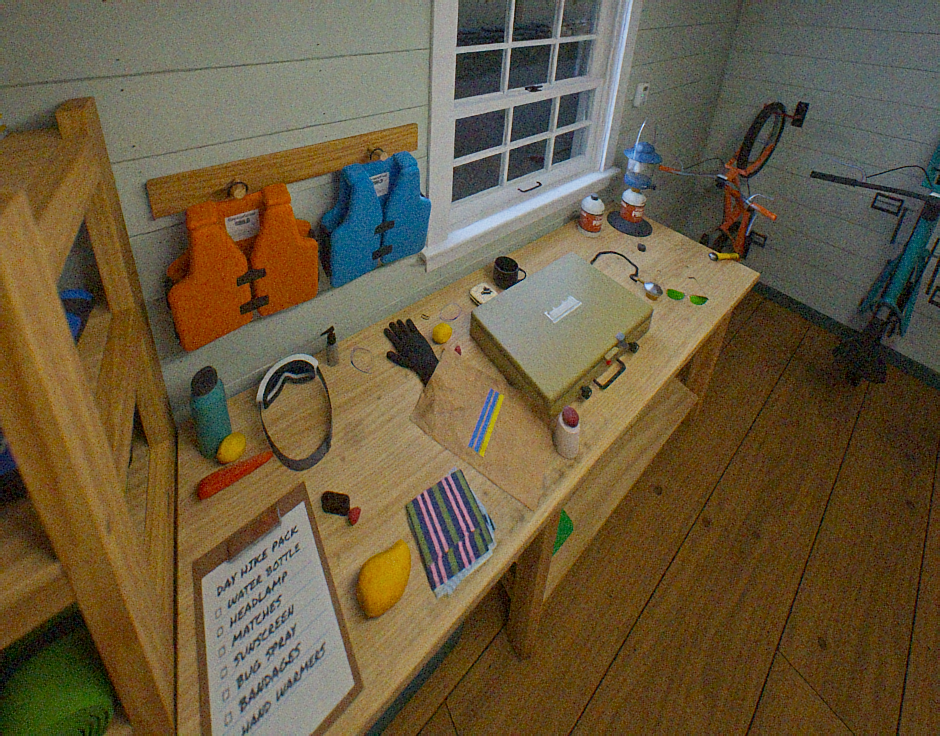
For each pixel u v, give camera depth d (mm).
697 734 1022
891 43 1907
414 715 1043
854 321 2161
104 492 459
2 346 337
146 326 819
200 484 812
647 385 1068
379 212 1017
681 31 2017
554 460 894
